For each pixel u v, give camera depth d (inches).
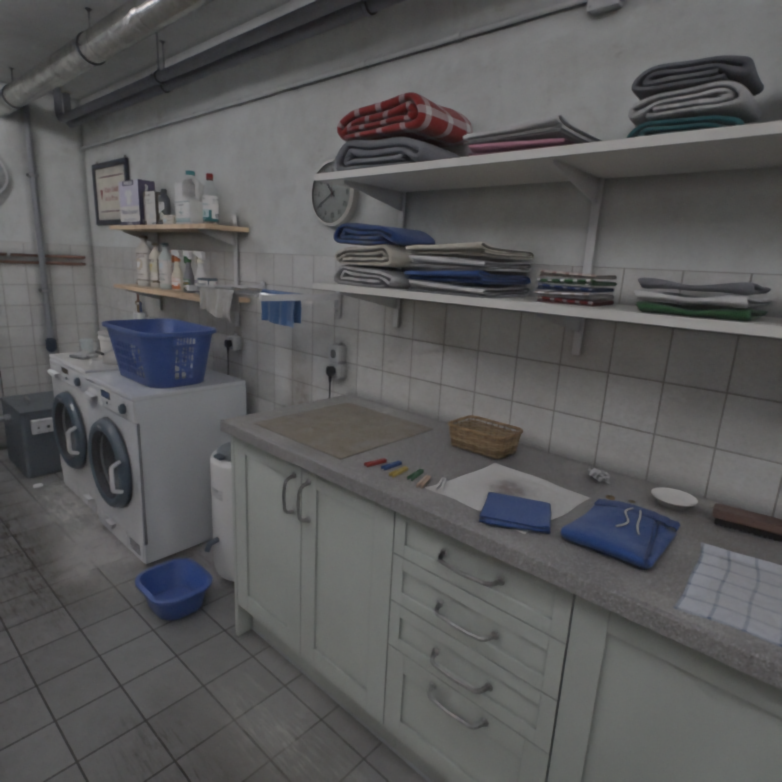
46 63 102.23
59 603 86.48
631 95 53.71
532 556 41.49
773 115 46.34
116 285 126.35
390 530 54.29
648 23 51.77
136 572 95.93
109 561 98.88
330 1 67.15
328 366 87.82
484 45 63.74
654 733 38.70
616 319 45.38
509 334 67.18
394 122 60.11
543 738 45.11
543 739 45.12
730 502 53.04
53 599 87.39
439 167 55.34
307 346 95.37
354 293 71.65
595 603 38.34
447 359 74.43
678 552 43.26
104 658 75.34
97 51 88.79
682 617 34.95
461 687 50.75
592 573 39.56
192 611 85.66
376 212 79.42
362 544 58.14
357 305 85.10
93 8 91.47
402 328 79.29
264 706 68.68
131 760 60.46
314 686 72.34
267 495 69.95
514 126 49.56
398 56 71.64
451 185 66.52
